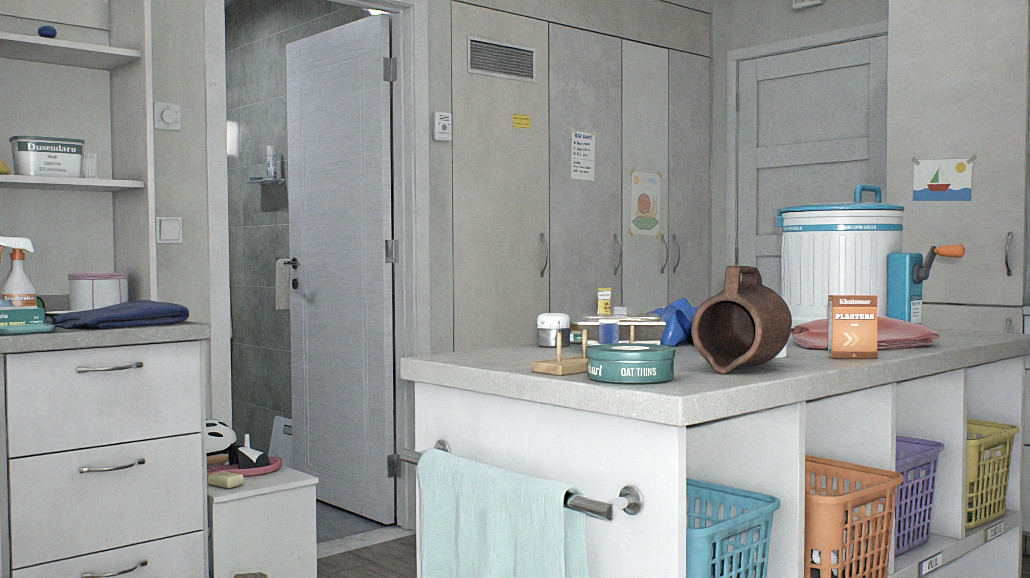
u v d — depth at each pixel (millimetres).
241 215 4793
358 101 3743
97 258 2809
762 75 4609
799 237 2044
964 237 3394
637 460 1242
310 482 2621
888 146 3596
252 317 4737
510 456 1434
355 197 3782
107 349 2230
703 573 1262
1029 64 3232
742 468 1463
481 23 3782
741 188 4720
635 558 1250
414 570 3198
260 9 4567
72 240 2760
